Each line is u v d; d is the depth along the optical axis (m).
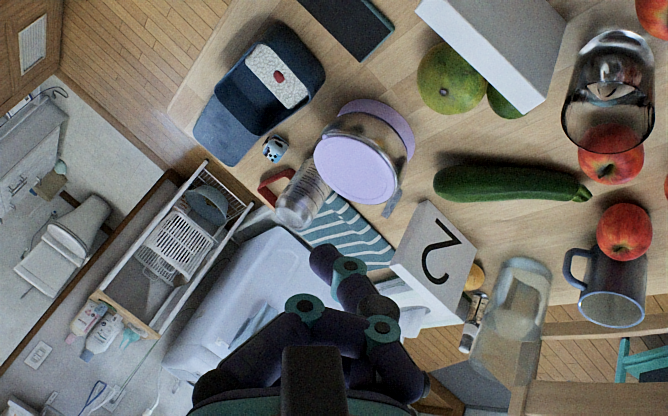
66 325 2.204
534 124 0.526
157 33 1.825
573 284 0.579
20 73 2.065
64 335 2.189
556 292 0.735
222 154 0.883
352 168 0.621
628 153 0.436
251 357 0.138
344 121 0.592
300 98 0.625
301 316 0.157
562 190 0.535
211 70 0.731
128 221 2.475
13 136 2.627
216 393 0.127
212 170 2.465
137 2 1.739
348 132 0.578
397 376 0.141
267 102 0.721
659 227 0.543
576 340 2.038
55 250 3.787
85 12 1.941
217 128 0.824
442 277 0.691
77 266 3.883
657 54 0.402
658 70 0.412
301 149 0.776
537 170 0.555
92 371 2.225
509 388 2.748
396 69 0.562
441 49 0.471
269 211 2.295
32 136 2.689
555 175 0.541
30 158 2.718
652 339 1.775
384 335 0.154
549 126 0.518
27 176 2.946
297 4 0.558
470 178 0.586
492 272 0.778
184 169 2.614
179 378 2.339
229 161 0.890
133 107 2.363
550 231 0.641
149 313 2.444
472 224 0.711
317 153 0.630
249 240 2.630
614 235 0.516
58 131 2.829
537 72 0.365
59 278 3.754
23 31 1.818
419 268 0.670
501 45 0.353
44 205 3.967
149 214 2.558
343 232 0.904
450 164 0.639
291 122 0.735
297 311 0.159
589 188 0.554
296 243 2.363
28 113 2.665
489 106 0.538
